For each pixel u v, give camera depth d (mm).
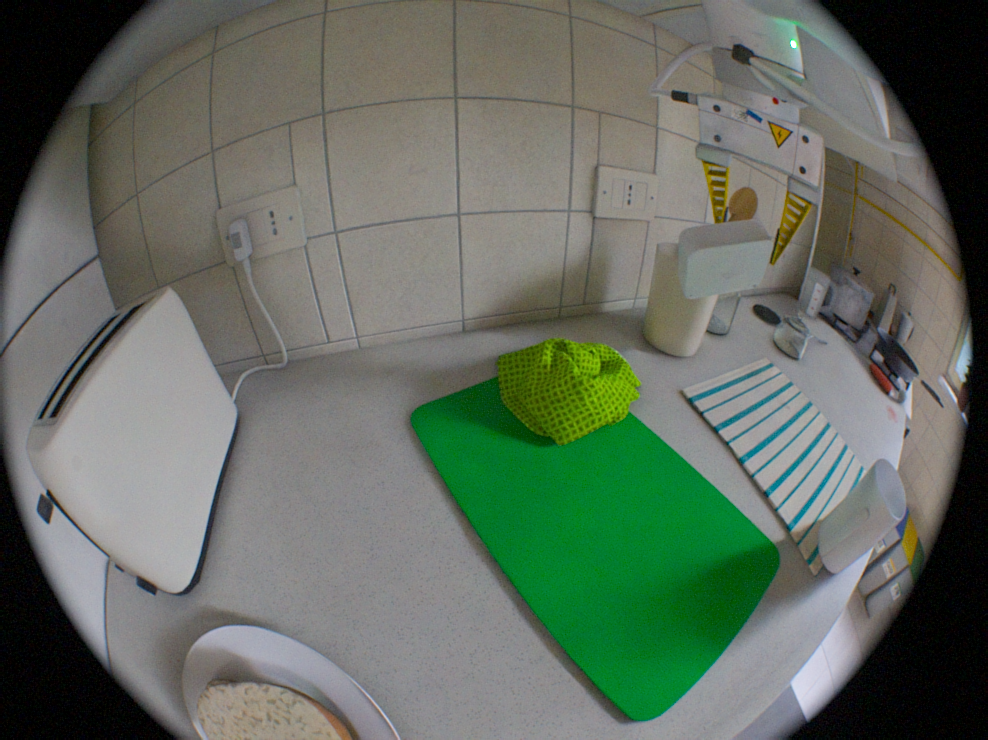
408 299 431
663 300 398
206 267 310
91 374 95
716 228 207
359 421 336
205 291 326
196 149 216
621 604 173
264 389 374
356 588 191
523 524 239
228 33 130
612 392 294
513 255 433
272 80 208
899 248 362
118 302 259
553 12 228
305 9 157
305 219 329
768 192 461
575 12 228
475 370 405
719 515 218
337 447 306
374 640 157
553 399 300
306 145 277
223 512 222
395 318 441
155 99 131
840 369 375
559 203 403
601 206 409
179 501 165
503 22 234
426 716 108
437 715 110
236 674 91
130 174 175
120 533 85
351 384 385
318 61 215
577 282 484
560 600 183
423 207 365
